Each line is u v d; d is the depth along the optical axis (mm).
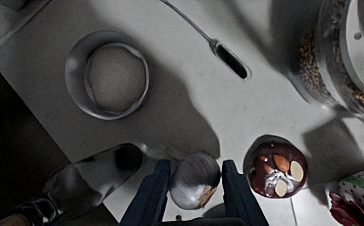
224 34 154
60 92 161
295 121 159
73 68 145
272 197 152
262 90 157
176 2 152
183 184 114
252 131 160
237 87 157
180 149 163
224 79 157
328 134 159
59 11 155
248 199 89
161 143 163
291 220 167
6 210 1135
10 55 159
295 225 167
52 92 161
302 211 165
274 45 154
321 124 159
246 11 152
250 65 156
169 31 155
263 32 153
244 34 154
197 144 162
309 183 163
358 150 160
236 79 157
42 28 156
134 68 151
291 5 151
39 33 157
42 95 161
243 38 154
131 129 162
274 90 157
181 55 156
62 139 164
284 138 160
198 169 116
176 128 161
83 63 153
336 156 161
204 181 114
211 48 155
